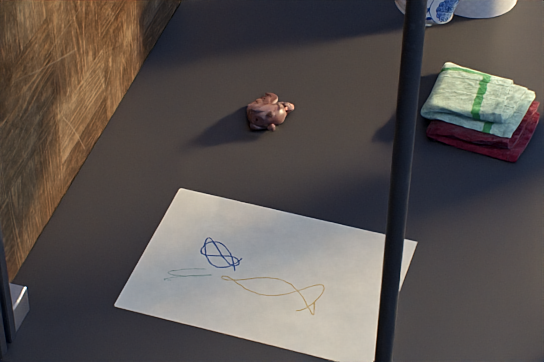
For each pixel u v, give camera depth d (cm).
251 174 183.8
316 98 195.6
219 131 190.1
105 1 181.4
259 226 176.6
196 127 190.7
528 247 174.5
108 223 176.8
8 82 157.0
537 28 208.2
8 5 153.0
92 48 180.2
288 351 161.6
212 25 207.9
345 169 184.8
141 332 163.5
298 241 174.7
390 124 191.6
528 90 196.6
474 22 209.1
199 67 200.4
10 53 156.0
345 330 164.0
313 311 166.1
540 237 175.8
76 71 176.4
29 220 171.0
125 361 160.3
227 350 161.6
